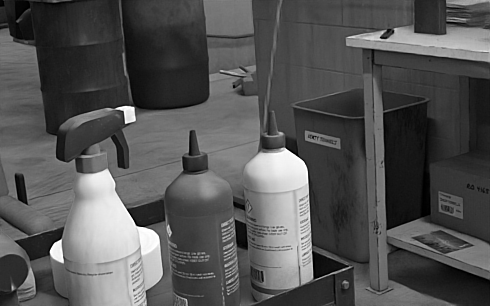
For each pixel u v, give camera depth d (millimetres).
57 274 1203
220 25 7078
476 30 2774
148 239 1247
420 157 3342
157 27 5989
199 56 6173
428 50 2556
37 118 6213
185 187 1024
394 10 3467
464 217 2957
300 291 1090
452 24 2892
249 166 1106
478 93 3210
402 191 3322
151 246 1219
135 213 1442
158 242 1235
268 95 3836
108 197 965
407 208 3361
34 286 1219
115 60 5608
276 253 1105
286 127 4210
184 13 6023
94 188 955
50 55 5497
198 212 1016
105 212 959
